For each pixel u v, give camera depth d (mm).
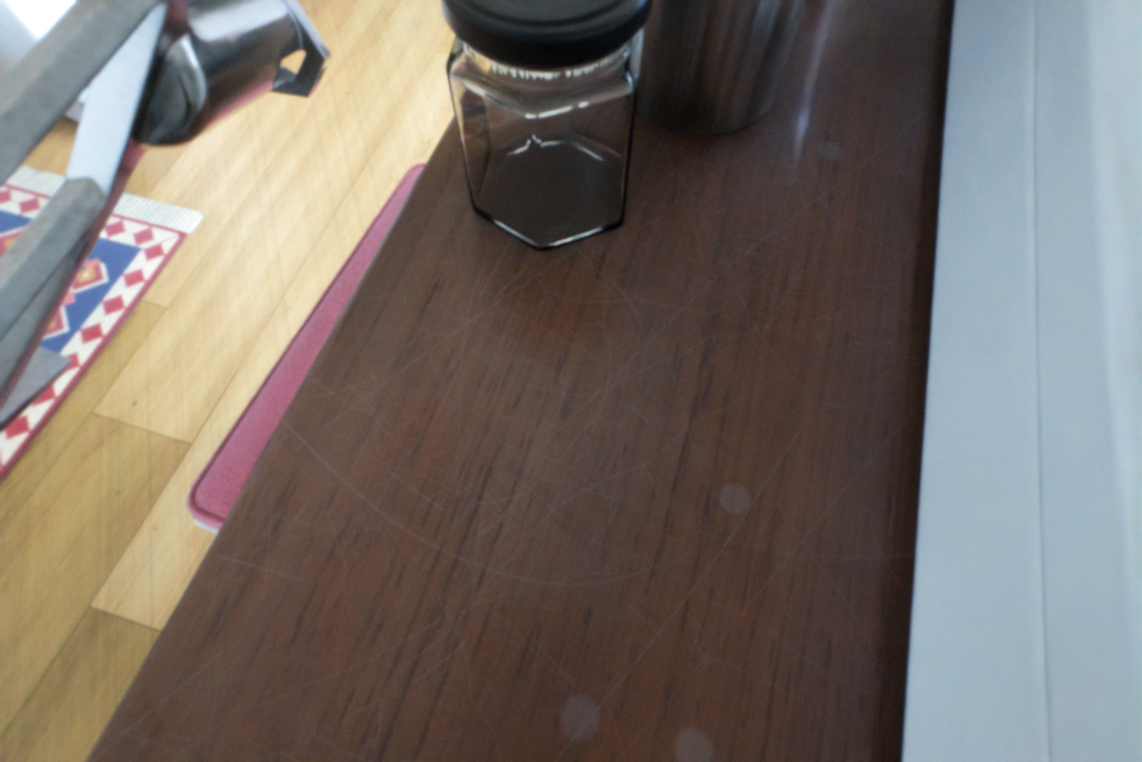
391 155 1310
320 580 181
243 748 163
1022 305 152
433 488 193
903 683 168
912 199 244
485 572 182
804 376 210
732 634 174
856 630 174
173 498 985
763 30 223
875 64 279
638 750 162
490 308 223
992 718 122
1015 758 113
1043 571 119
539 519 189
